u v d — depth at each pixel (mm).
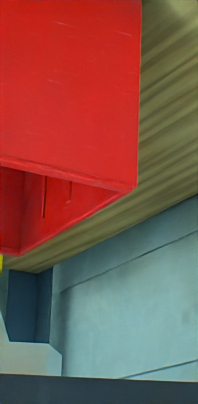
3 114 378
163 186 697
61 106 393
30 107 385
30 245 485
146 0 454
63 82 397
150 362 764
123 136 404
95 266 888
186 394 73
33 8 401
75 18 410
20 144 378
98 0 420
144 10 463
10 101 382
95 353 852
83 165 389
